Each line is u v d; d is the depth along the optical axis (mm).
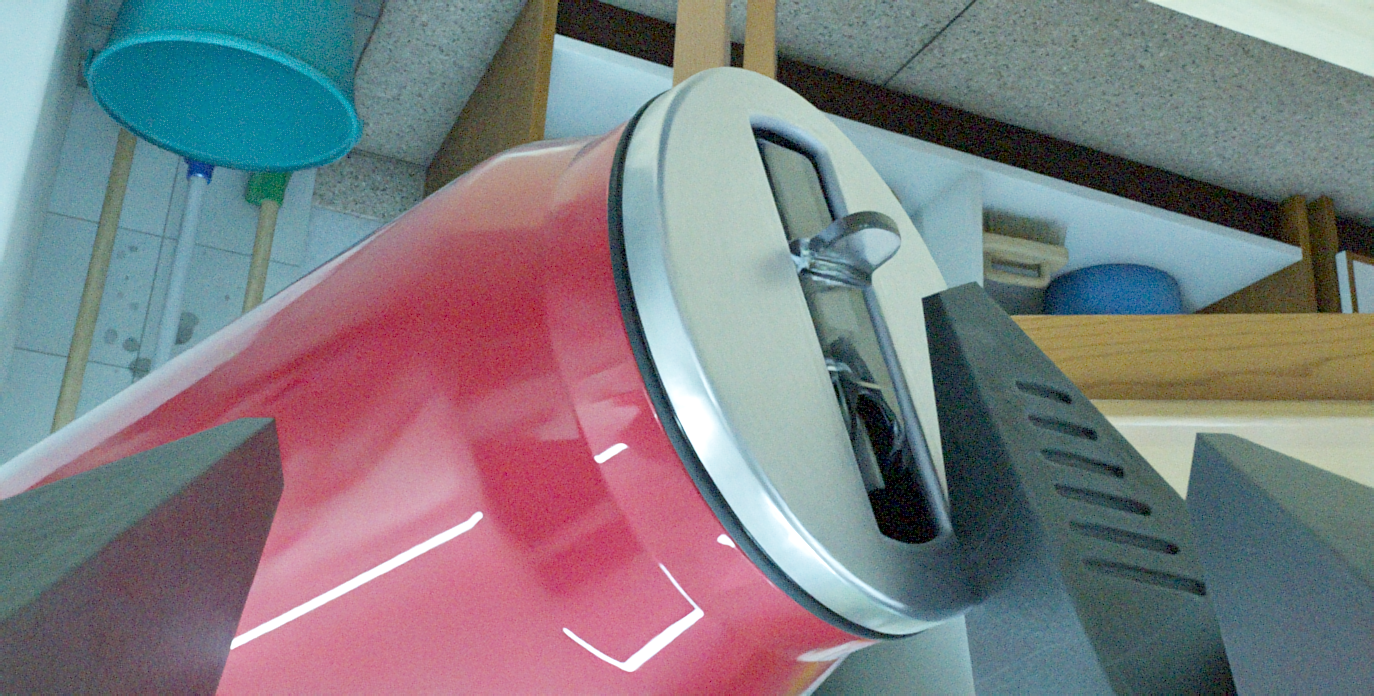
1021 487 142
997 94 2054
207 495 100
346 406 141
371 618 141
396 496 137
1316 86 1998
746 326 131
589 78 1873
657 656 136
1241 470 101
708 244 132
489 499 132
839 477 134
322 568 142
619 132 143
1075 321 1110
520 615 134
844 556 129
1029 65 1986
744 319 132
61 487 96
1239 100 2038
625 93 1901
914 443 151
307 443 144
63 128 1985
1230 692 144
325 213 2271
